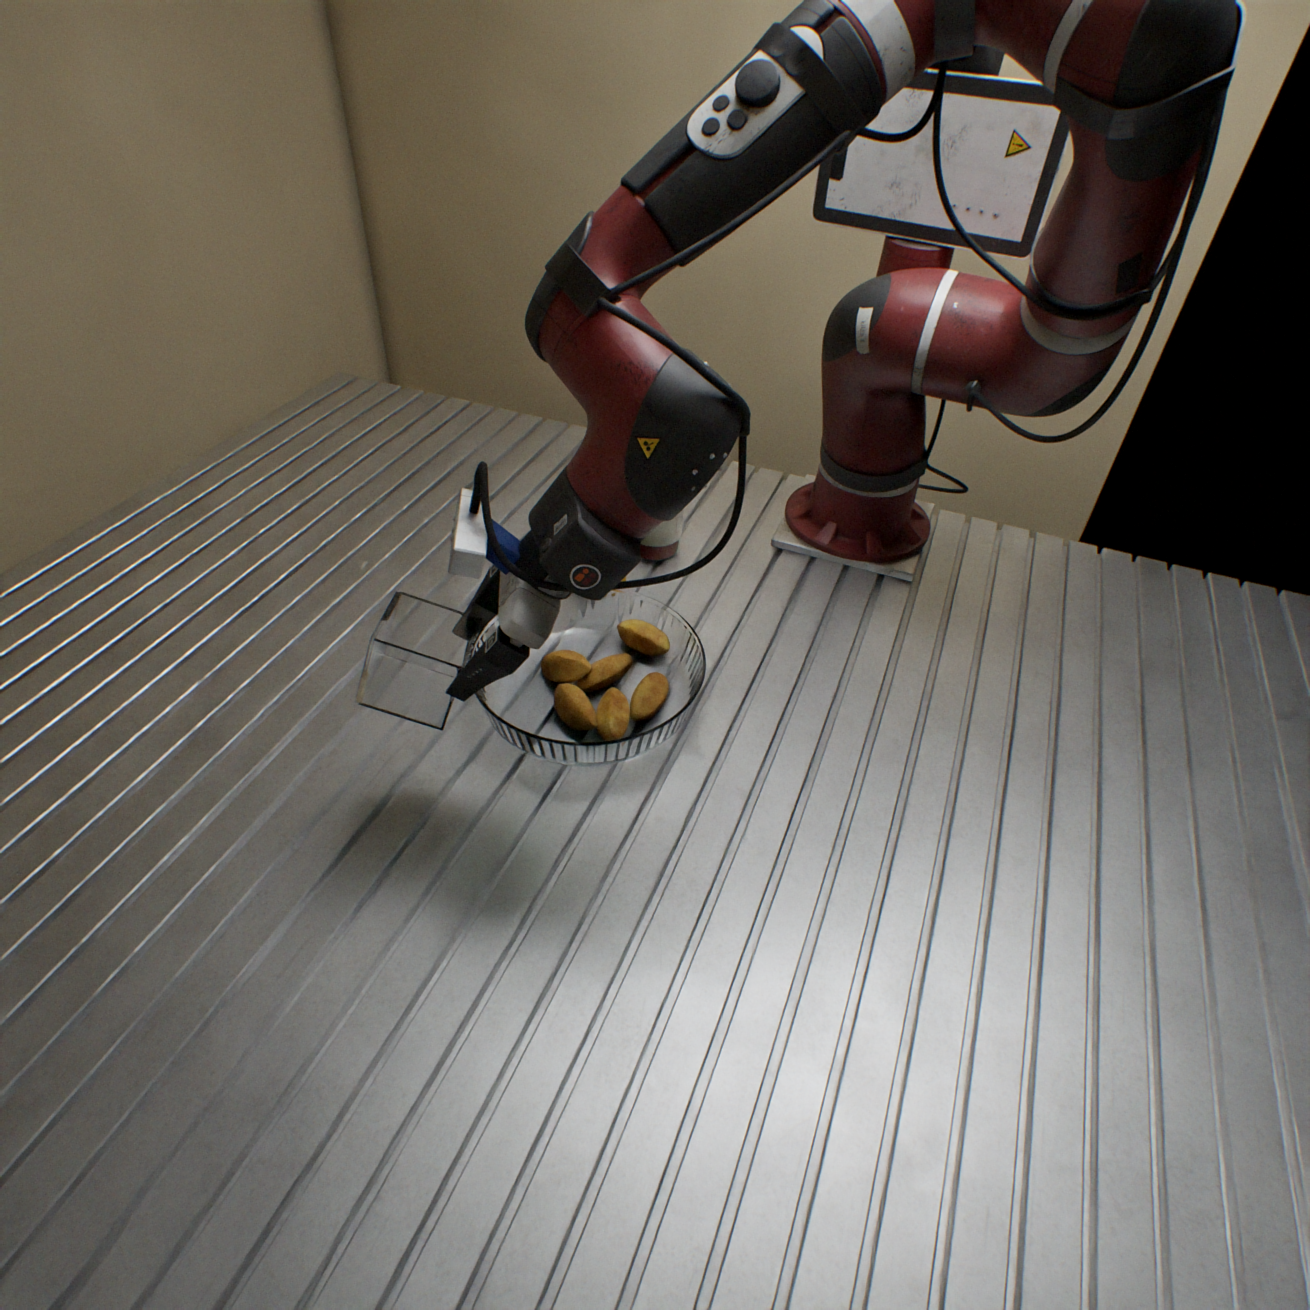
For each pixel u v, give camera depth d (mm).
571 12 1438
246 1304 559
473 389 1998
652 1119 653
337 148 1708
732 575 1172
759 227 1539
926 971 753
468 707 967
